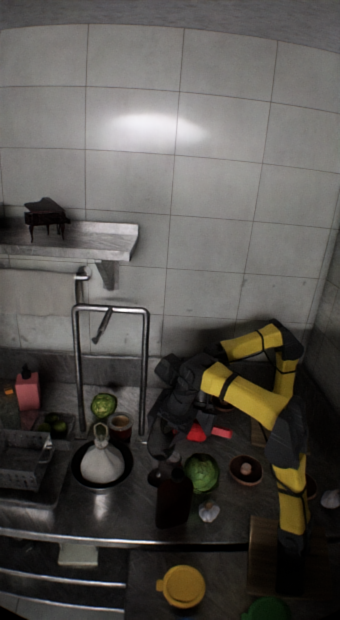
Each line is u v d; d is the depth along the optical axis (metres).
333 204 1.060
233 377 0.656
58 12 0.803
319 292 1.194
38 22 0.812
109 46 0.855
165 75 0.894
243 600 0.598
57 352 1.261
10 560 0.889
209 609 0.578
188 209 1.061
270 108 0.936
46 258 1.119
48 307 1.120
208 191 1.038
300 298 1.203
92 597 1.023
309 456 1.021
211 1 0.804
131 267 1.139
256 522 0.780
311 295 1.199
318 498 0.865
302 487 0.604
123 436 0.981
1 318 1.212
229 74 0.895
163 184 1.027
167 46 0.860
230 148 0.985
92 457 0.834
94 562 0.915
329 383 1.093
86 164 0.995
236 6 0.810
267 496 0.871
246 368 1.294
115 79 0.895
